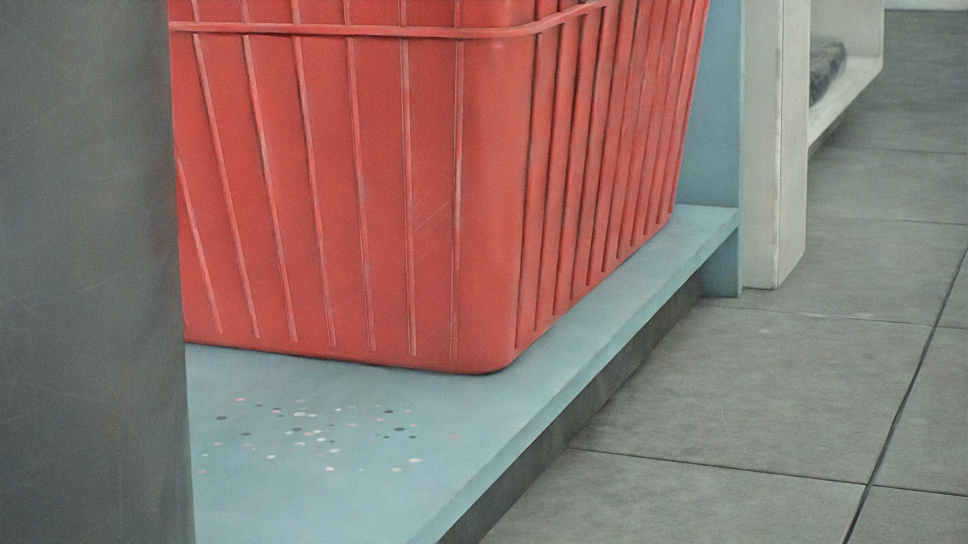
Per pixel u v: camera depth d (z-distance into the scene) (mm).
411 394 880
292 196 894
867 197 1563
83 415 553
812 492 916
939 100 2031
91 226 541
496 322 887
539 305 932
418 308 894
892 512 886
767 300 1261
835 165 1698
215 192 913
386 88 843
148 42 561
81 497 559
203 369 928
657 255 1125
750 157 1259
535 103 846
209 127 896
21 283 523
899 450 969
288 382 904
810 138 1516
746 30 1232
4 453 534
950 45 2456
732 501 909
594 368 934
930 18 2744
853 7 1885
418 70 832
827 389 1071
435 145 846
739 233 1252
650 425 1022
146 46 560
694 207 1250
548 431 960
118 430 569
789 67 1263
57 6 512
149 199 572
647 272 1087
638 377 1106
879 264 1345
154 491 594
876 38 1885
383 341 912
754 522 882
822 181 1632
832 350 1144
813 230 1453
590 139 955
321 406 867
